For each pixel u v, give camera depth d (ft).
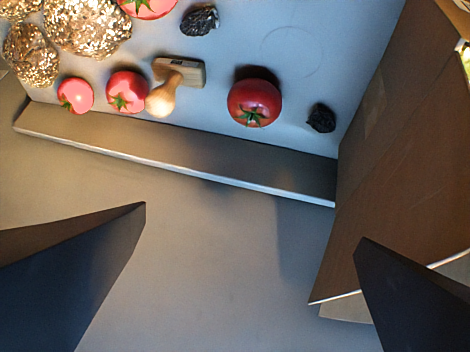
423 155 0.379
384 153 0.607
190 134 1.251
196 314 0.888
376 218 0.499
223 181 1.152
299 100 0.962
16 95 1.548
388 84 0.639
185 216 1.099
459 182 0.253
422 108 0.437
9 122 1.403
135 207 0.274
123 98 0.976
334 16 0.658
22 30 0.872
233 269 0.983
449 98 0.332
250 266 0.990
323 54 0.773
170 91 0.849
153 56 0.947
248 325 0.869
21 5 0.712
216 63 0.914
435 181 0.313
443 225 0.257
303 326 0.864
